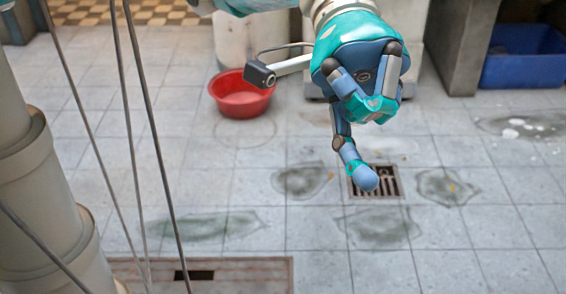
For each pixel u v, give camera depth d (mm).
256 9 628
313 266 1509
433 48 2496
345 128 415
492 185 1796
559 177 1830
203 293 1433
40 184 574
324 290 1441
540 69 2240
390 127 2078
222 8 662
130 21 514
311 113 2159
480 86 2304
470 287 1449
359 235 1607
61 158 1914
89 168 1868
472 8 1989
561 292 1436
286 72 429
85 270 673
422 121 2112
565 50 2306
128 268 1502
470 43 2087
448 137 2023
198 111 2170
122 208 1702
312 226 1638
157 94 2279
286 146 1976
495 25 2446
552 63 2220
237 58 2243
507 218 1667
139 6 3085
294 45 436
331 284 1457
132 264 1514
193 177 1829
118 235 1606
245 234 1610
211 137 2022
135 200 1733
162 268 1503
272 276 1480
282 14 2185
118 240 1589
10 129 530
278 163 1893
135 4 3110
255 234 1610
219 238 1596
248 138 2017
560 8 2392
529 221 1656
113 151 1949
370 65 395
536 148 1967
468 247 1568
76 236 657
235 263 1518
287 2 549
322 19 419
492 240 1591
